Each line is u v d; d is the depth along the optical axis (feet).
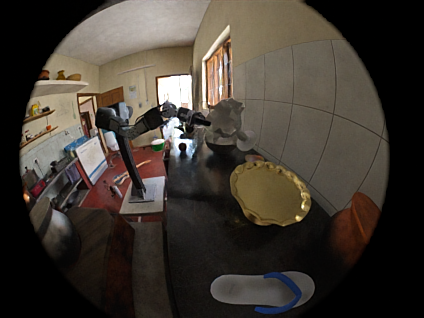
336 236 0.220
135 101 8.125
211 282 0.416
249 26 1.054
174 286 0.371
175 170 1.664
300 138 1.116
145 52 5.858
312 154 0.950
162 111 1.216
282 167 1.048
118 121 1.264
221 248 0.668
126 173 5.799
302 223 0.692
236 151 2.224
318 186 0.856
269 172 1.077
